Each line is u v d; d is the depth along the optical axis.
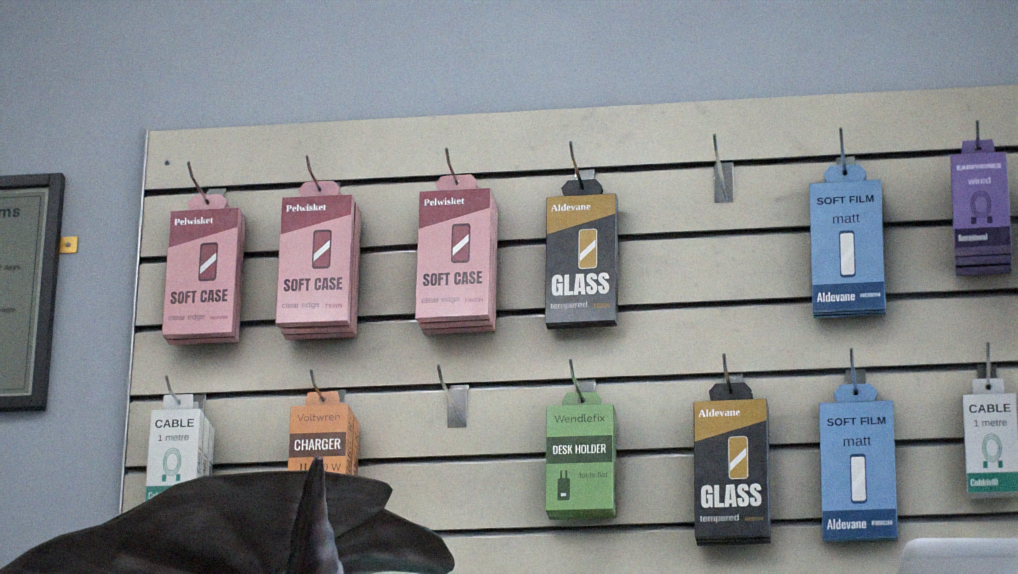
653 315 3.627
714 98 3.750
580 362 3.619
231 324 3.662
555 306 3.614
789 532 3.487
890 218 3.624
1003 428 3.455
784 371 3.582
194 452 3.560
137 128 3.877
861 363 3.555
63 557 0.948
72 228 3.835
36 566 0.953
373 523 0.937
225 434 3.662
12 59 3.952
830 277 3.565
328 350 3.683
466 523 3.561
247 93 3.870
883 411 3.498
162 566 0.950
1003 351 3.530
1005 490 3.424
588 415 3.531
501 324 3.657
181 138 3.838
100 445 3.706
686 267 3.644
